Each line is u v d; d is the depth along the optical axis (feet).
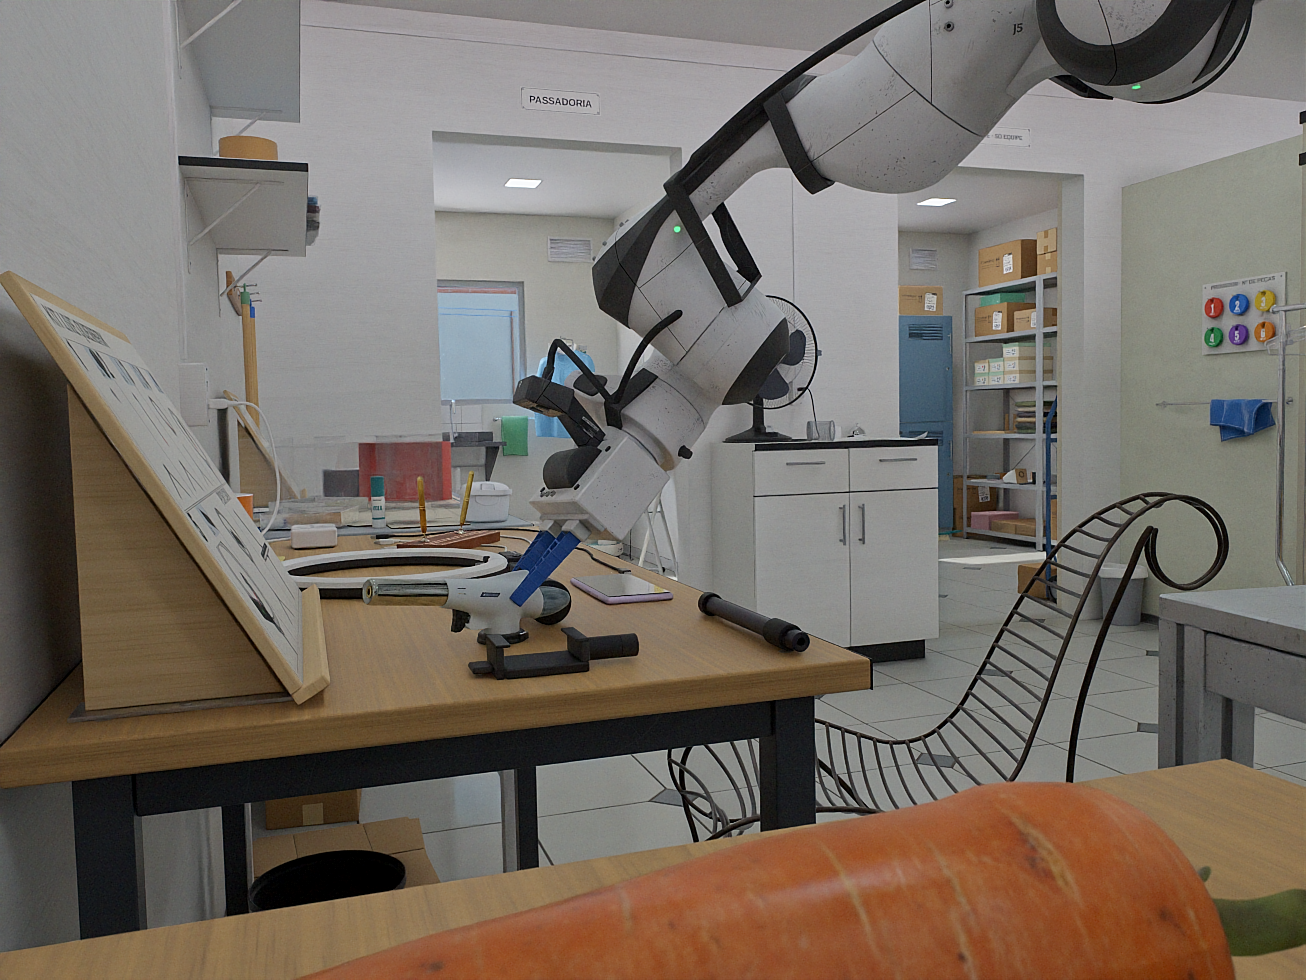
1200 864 0.965
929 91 2.381
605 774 9.715
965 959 0.515
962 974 0.512
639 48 13.717
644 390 3.096
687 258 2.858
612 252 2.865
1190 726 2.150
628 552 25.927
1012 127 15.601
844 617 13.457
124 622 2.312
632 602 3.585
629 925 0.527
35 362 2.575
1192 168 15.006
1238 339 14.246
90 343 2.509
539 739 2.541
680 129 13.952
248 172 6.318
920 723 11.116
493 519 6.677
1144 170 16.426
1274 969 0.781
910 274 28.819
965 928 0.523
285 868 5.640
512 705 2.388
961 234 29.275
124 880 2.244
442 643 2.983
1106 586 16.063
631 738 2.616
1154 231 15.713
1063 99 15.874
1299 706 1.885
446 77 12.949
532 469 25.709
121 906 2.245
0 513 2.223
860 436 14.642
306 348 12.584
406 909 0.909
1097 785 1.175
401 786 9.509
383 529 6.393
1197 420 15.100
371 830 8.272
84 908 2.222
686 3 12.750
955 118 2.411
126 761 2.136
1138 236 16.014
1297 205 13.466
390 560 4.667
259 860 7.741
